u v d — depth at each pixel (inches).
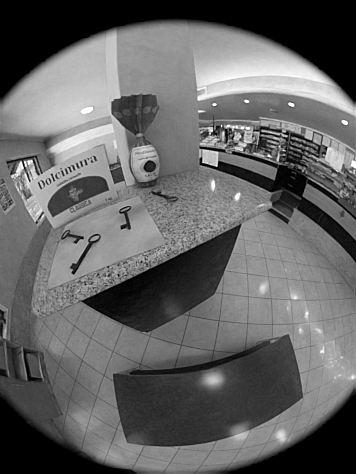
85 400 17.42
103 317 45.32
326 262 50.83
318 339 24.83
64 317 43.11
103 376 27.74
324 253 53.24
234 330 39.49
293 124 59.69
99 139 137.44
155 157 17.71
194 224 13.09
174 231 12.53
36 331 33.71
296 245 64.29
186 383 18.36
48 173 10.40
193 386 17.68
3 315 19.42
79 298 8.74
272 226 78.37
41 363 21.14
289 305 41.06
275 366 16.81
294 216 69.79
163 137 20.49
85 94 36.02
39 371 16.50
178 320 44.61
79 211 16.97
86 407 14.83
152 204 16.76
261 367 17.88
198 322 43.47
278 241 68.03
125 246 11.48
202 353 35.22
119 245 11.63
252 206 15.37
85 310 46.90
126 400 14.43
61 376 22.06
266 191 85.32
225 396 14.65
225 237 23.90
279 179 78.22
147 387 17.64
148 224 13.50
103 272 9.70
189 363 33.07
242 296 48.49
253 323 39.90
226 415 10.51
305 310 36.89
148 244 11.44
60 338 35.29
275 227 77.51
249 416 8.52
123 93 10.33
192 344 37.90
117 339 39.29
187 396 15.90
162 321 39.71
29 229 64.84
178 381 18.83
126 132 16.62
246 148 82.51
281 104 33.33
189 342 38.51
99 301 16.91
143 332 41.69
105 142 146.44
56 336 35.43
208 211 14.67
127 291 18.90
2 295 22.59
